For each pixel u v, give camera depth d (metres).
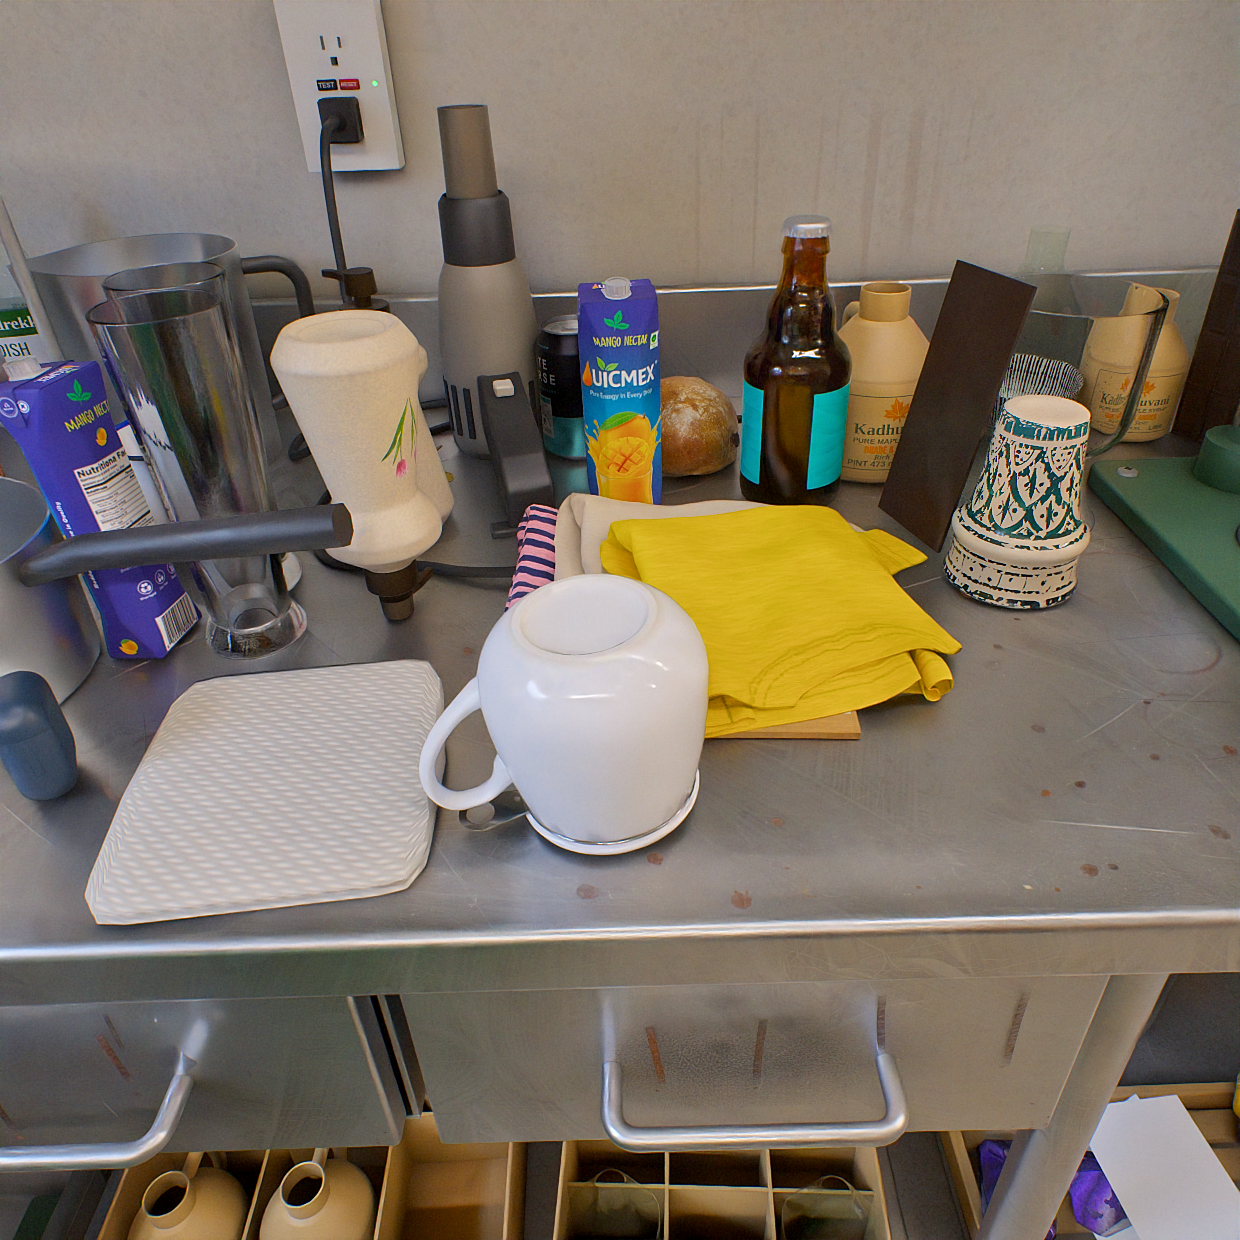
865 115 0.748
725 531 0.569
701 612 0.510
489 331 0.693
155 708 0.499
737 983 0.388
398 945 0.372
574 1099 0.457
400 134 0.749
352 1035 0.425
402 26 0.711
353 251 0.802
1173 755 0.445
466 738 0.471
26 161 0.761
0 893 0.397
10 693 0.418
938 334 0.600
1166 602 0.554
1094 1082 0.508
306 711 0.473
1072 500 0.527
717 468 0.715
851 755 0.452
